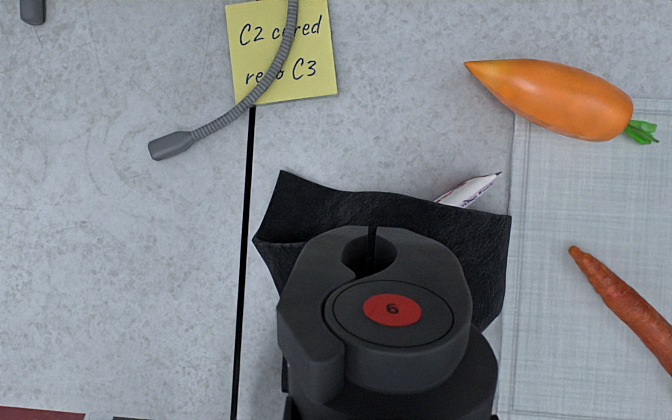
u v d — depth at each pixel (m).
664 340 0.276
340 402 0.111
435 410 0.109
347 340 0.116
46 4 0.326
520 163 0.301
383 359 0.112
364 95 0.312
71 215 0.325
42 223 0.326
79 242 0.324
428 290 0.141
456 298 0.137
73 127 0.325
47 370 0.325
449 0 0.309
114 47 0.323
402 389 0.114
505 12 0.306
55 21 0.326
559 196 0.300
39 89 0.326
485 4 0.307
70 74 0.325
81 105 0.324
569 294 0.299
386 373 0.113
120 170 0.322
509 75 0.265
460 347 0.122
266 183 0.316
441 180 0.308
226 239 0.317
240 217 0.317
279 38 0.309
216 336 0.318
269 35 0.309
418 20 0.310
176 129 0.320
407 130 0.310
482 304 0.281
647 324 0.276
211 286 0.318
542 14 0.305
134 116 0.322
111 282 0.322
